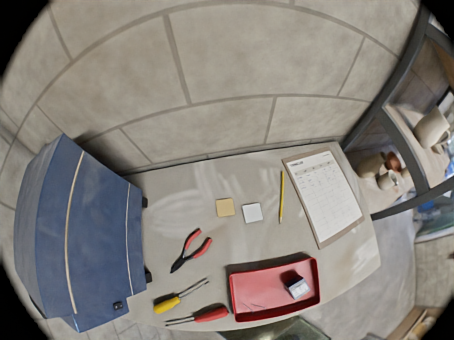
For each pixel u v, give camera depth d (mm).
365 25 111
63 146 122
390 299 524
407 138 228
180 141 384
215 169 461
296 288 259
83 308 64
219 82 250
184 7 110
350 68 222
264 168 459
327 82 267
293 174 442
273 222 381
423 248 565
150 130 319
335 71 236
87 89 159
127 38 121
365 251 308
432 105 264
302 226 370
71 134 222
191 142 399
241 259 337
